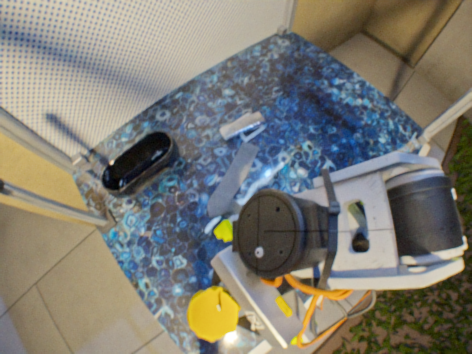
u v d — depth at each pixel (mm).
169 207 621
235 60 852
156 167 570
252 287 148
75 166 662
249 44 880
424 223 103
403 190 118
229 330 204
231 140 700
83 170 678
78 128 609
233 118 734
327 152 674
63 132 574
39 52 366
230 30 744
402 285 88
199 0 558
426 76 1789
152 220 607
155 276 545
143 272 550
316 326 185
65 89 486
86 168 681
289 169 655
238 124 694
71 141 621
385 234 107
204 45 724
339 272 123
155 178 595
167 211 617
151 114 755
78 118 584
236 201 621
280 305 144
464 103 479
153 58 624
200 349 467
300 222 109
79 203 1030
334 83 793
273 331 130
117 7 423
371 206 118
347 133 700
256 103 757
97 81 545
